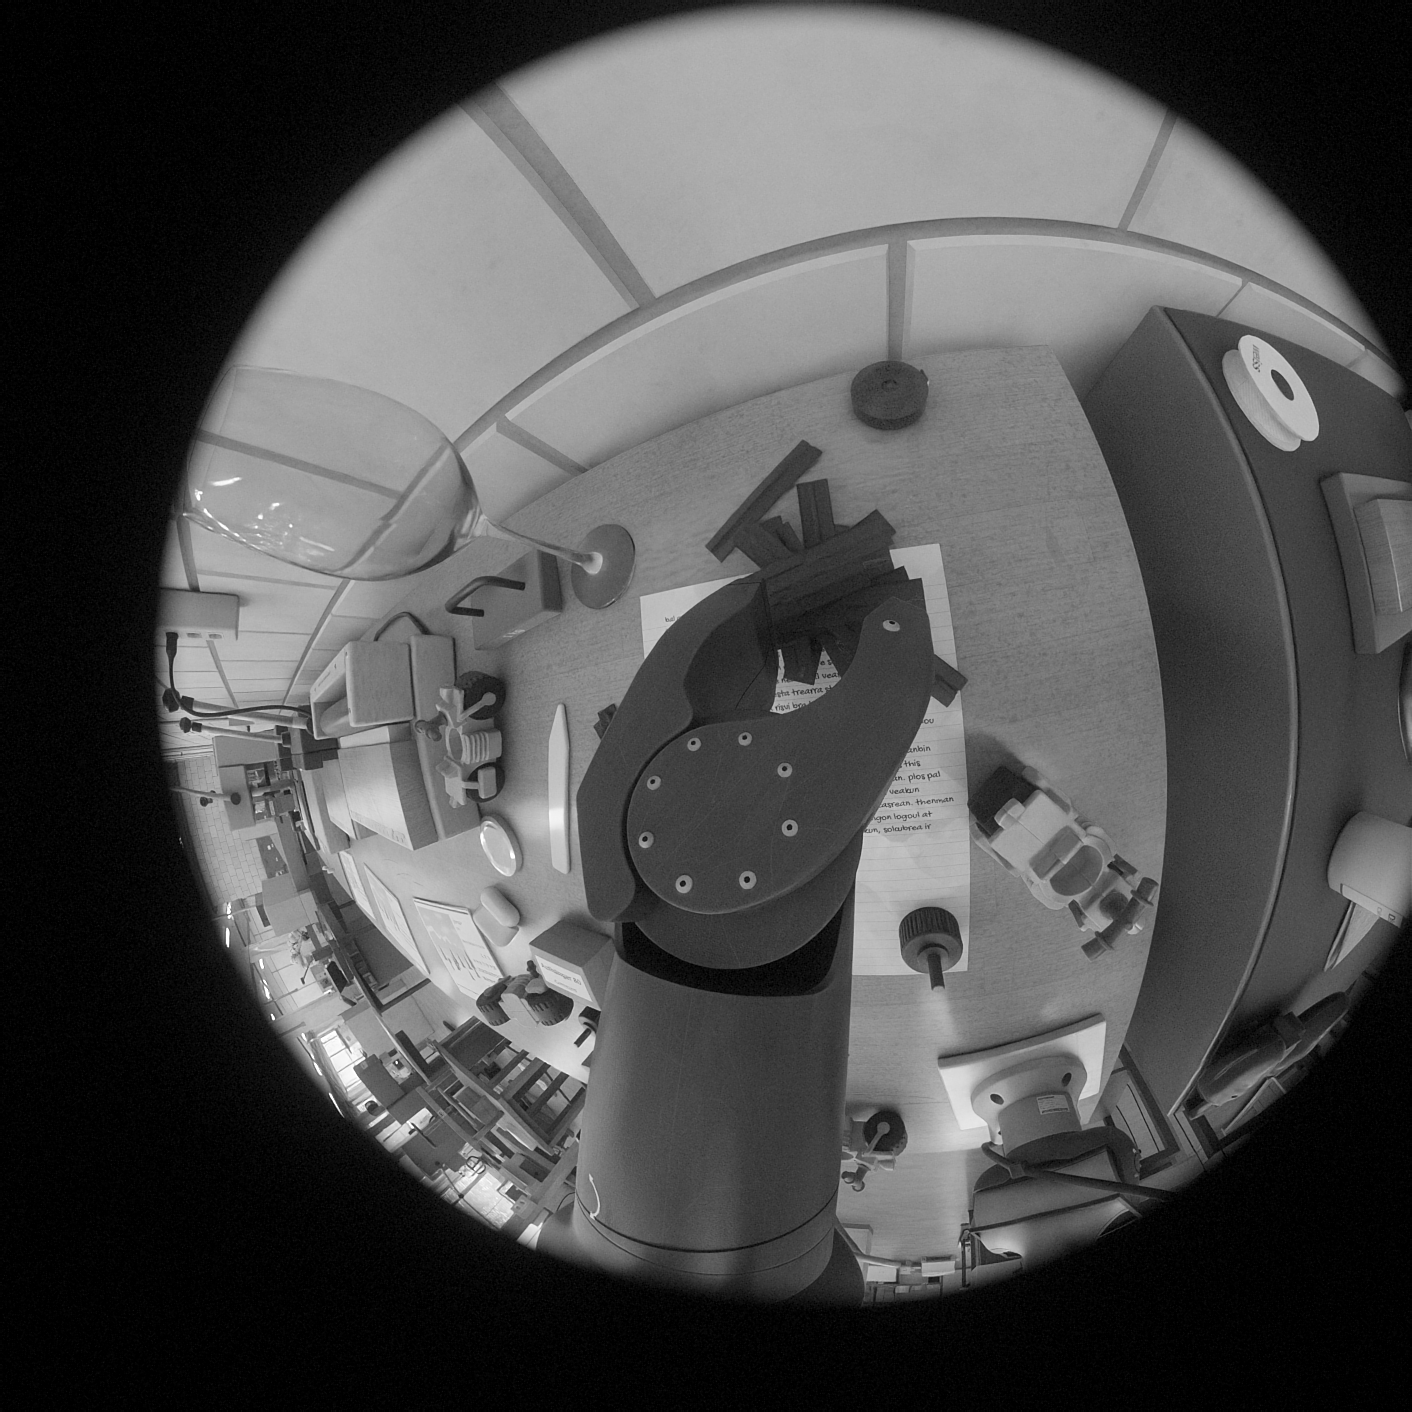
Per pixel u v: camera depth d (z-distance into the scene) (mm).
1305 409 66
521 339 126
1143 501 186
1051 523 168
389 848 341
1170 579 178
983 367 175
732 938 56
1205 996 108
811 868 55
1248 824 116
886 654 94
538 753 238
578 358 160
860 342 195
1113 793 157
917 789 180
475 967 280
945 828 177
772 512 200
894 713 77
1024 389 170
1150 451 163
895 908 181
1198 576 153
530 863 244
